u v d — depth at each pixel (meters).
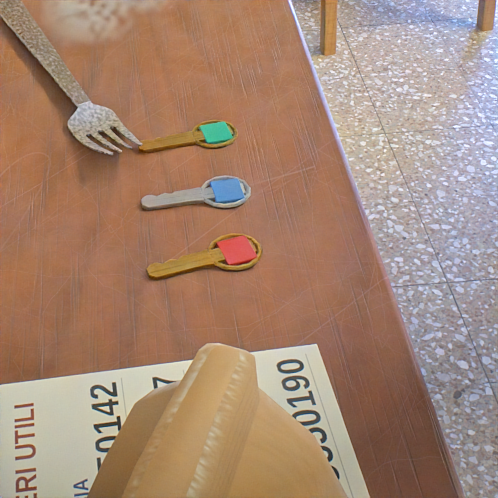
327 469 0.215
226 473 0.194
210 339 0.412
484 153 1.882
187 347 0.409
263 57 0.585
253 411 0.209
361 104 2.037
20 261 0.458
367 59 2.172
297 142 0.517
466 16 2.292
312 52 2.210
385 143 1.927
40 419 0.382
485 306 1.572
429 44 2.205
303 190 0.485
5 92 0.573
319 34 2.270
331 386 0.386
